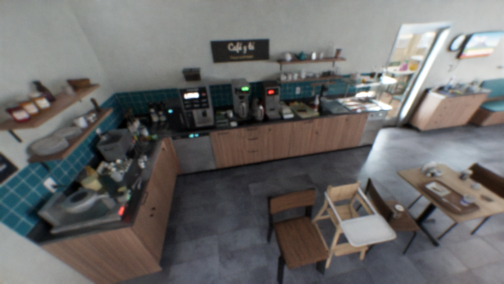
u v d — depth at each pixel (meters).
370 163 3.597
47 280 1.541
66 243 1.554
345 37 3.142
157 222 2.196
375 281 2.041
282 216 2.688
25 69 1.612
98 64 2.560
